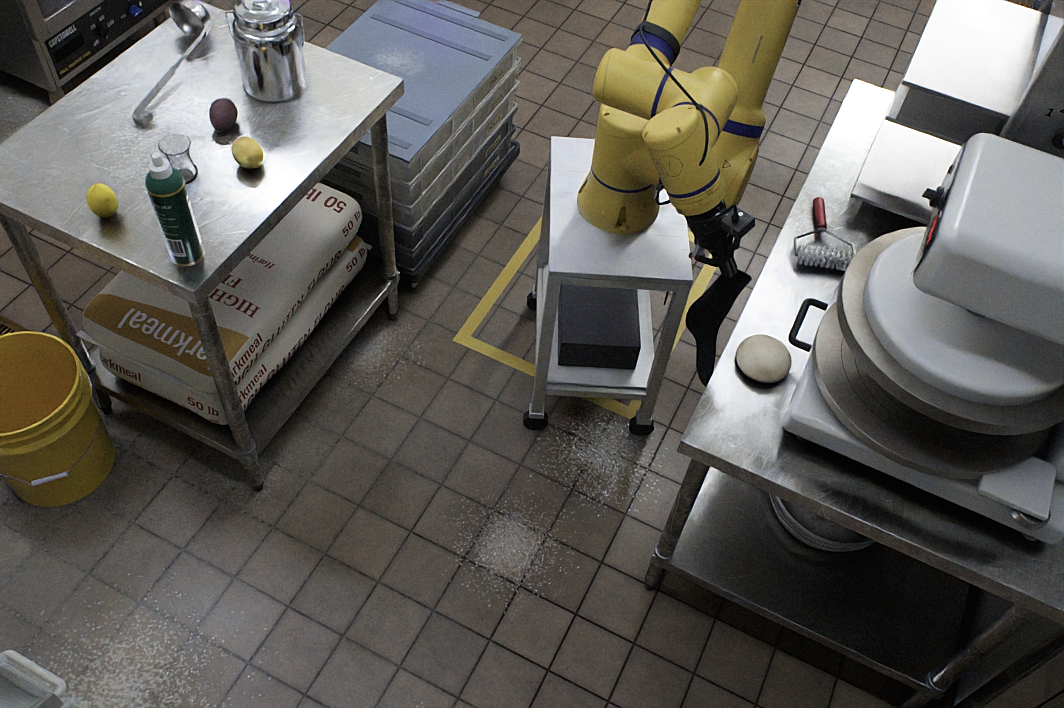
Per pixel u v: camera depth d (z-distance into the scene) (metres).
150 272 1.813
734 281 1.814
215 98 2.128
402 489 2.538
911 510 1.776
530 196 3.251
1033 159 1.538
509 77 2.888
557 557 2.451
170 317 2.234
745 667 2.312
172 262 1.830
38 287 2.179
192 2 2.185
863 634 2.172
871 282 1.684
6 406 2.435
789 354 1.931
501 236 3.127
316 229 2.433
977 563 1.719
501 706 2.215
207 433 2.369
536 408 2.590
